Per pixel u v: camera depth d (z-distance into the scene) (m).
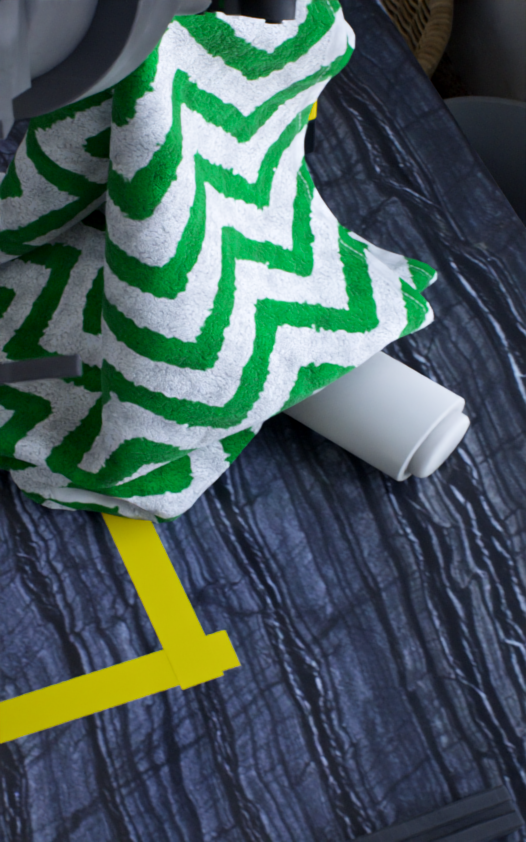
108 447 0.639
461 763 0.639
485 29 1.473
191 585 0.678
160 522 0.678
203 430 0.632
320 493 0.697
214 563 0.682
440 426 0.663
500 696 0.652
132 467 0.641
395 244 0.758
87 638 0.667
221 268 0.594
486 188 0.773
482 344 0.731
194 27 0.533
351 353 0.648
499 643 0.663
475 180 0.775
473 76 1.552
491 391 0.720
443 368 0.726
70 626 0.670
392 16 1.555
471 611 0.670
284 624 0.668
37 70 0.338
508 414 0.714
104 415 0.632
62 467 0.659
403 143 0.787
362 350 0.652
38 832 0.629
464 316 0.739
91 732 0.648
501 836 0.622
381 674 0.657
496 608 0.670
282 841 0.625
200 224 0.577
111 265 0.583
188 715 0.651
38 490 0.683
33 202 0.664
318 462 0.704
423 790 0.634
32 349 0.700
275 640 0.665
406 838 0.606
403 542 0.685
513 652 0.661
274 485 0.699
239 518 0.692
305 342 0.635
